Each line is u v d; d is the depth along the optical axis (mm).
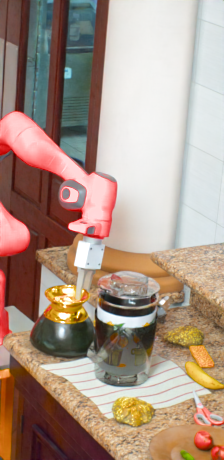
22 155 3534
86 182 3398
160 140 3712
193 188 3748
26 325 3831
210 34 3574
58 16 4491
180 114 3709
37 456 3458
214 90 3587
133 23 3605
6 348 3469
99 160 3844
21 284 5053
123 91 3687
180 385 3259
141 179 3752
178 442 2946
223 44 3520
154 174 3748
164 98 3667
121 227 3820
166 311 3732
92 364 3339
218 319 3652
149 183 3756
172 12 3576
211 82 3597
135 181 3757
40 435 3404
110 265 3812
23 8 4770
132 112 3690
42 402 3343
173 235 3860
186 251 3459
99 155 3842
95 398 3149
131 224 3806
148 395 3190
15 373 3491
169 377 3300
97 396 3161
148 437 2976
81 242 3393
